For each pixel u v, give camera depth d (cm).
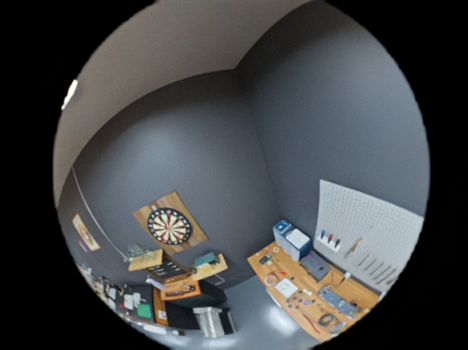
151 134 64.9
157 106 61.7
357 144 30.9
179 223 83.2
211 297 88.0
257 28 28.3
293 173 80.0
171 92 63.3
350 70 17.0
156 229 75.0
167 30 13.9
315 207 70.3
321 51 21.1
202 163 85.5
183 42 27.0
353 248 37.0
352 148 33.9
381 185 23.0
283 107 60.2
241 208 108.2
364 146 27.9
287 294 59.2
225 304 104.4
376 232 23.5
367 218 30.2
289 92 50.4
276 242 123.3
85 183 35.5
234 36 34.0
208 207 94.5
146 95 54.9
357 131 28.6
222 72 74.0
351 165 37.0
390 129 13.4
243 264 131.6
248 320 69.4
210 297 87.3
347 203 42.1
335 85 27.3
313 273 60.4
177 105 68.1
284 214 118.5
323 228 64.5
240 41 39.9
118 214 59.1
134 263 59.4
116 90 27.0
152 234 73.8
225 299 108.0
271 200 121.9
